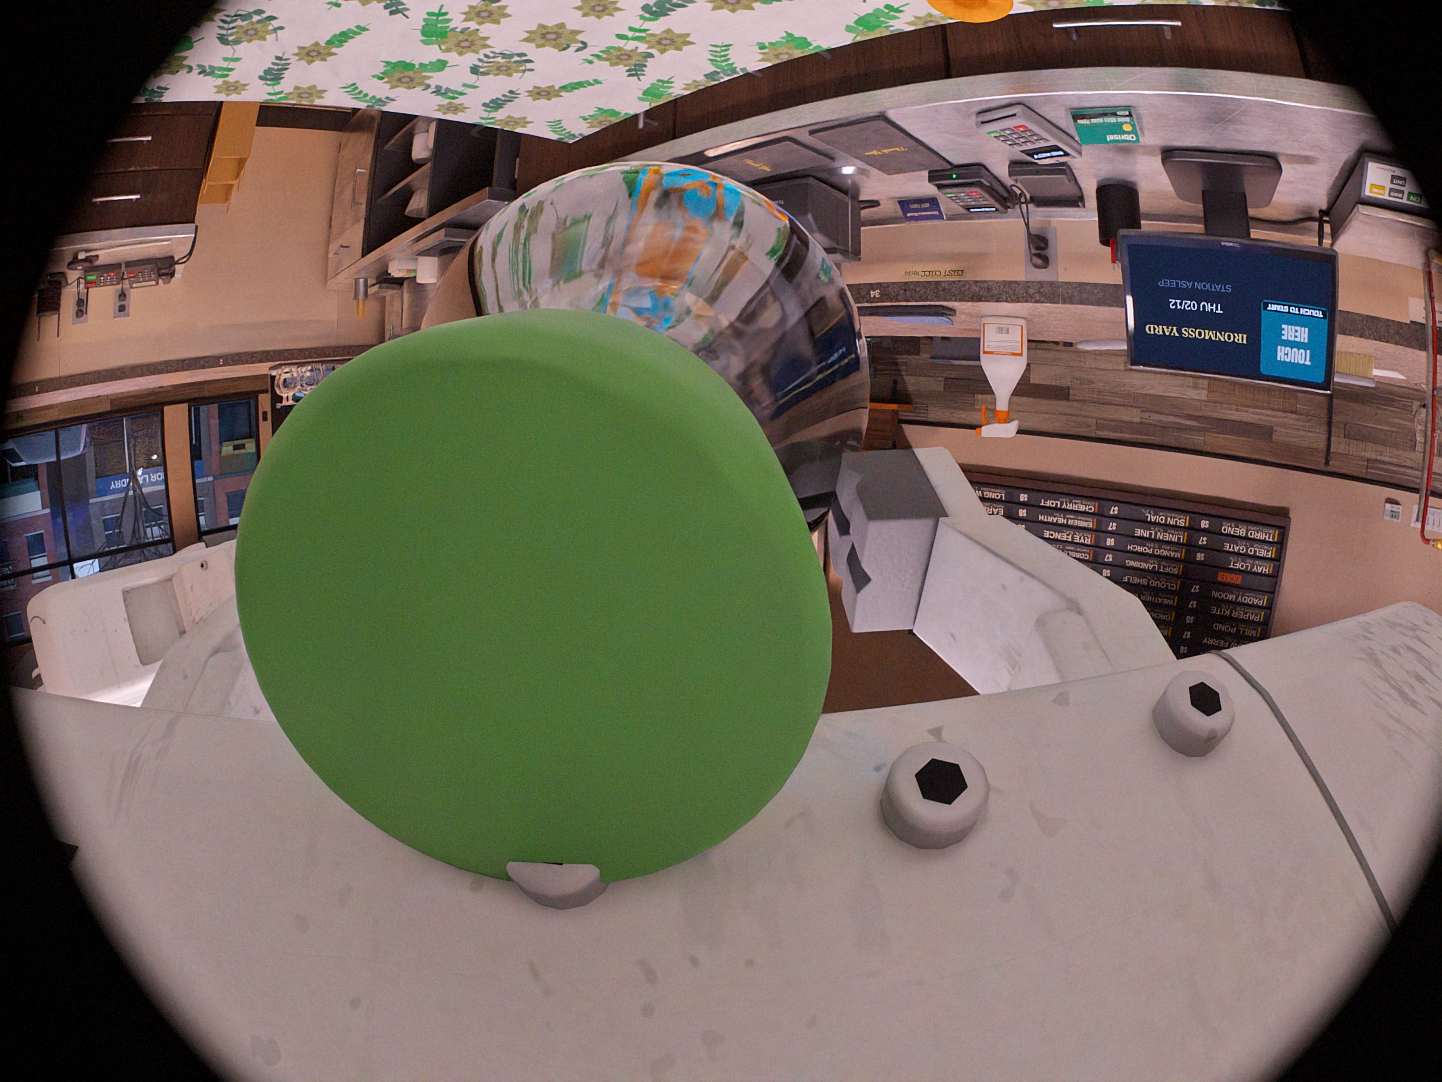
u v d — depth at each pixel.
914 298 1.253
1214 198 0.742
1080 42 0.589
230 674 0.050
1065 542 3.706
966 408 3.981
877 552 0.075
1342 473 2.565
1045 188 0.951
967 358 3.461
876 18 0.618
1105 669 0.053
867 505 0.075
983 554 0.069
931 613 0.080
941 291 1.215
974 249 1.248
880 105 0.754
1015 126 0.688
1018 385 3.747
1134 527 3.422
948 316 1.432
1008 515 3.918
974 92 0.673
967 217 1.227
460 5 0.529
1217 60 0.487
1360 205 0.504
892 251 1.361
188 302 1.646
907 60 0.738
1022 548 0.068
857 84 0.792
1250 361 0.762
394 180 1.812
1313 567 2.761
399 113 1.741
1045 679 0.056
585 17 0.610
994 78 0.652
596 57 0.725
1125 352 3.294
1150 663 0.054
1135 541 3.428
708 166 1.003
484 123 0.911
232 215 1.695
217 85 0.514
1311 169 0.568
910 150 0.880
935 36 0.703
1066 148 0.729
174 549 5.170
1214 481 3.101
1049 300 1.088
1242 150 0.603
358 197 1.805
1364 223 0.531
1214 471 3.092
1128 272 0.821
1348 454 2.531
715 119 0.949
